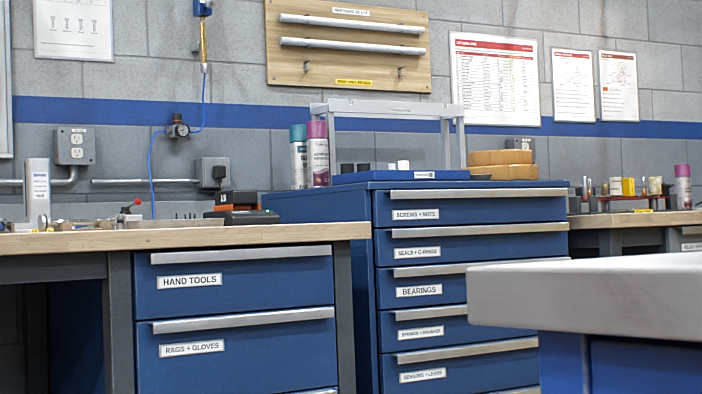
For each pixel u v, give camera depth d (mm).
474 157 3177
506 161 3132
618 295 678
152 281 2304
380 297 2776
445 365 2883
